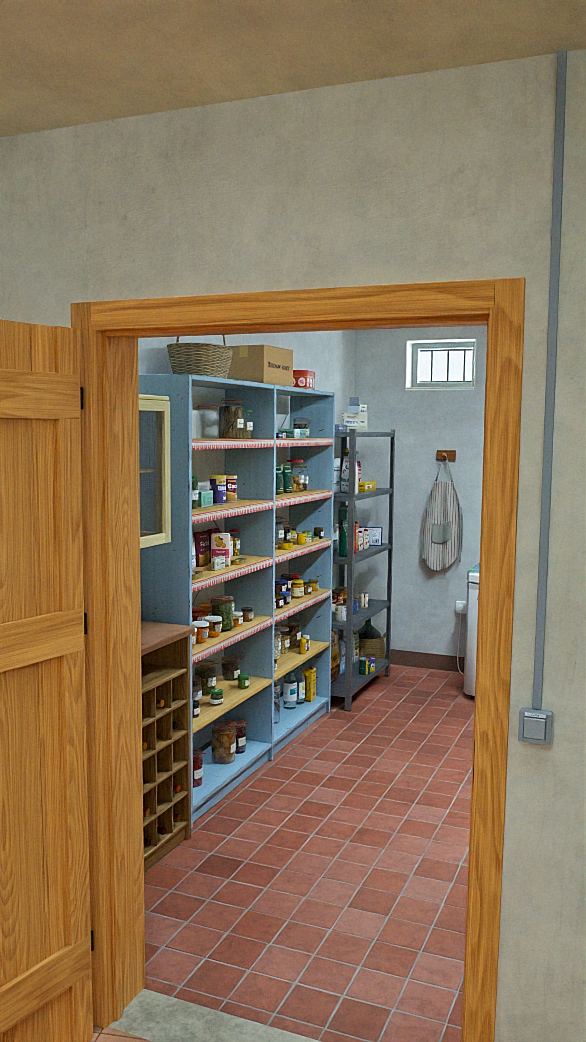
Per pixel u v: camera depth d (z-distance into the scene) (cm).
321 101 204.1
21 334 214.4
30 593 222.5
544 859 201.0
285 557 471.4
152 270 226.0
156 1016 261.8
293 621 553.0
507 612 197.7
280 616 469.2
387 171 199.7
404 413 643.0
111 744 249.7
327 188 205.6
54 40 179.7
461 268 195.4
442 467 635.9
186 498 370.9
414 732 515.7
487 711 201.7
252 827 389.6
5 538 214.6
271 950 296.7
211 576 394.1
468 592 571.4
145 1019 260.4
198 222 219.6
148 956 292.3
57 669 231.9
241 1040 251.8
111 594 245.8
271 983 278.7
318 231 207.5
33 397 217.0
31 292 241.6
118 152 226.6
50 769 232.1
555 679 196.1
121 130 225.6
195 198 219.3
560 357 189.0
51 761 232.2
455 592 641.2
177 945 298.8
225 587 468.7
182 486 371.1
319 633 546.8
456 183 193.9
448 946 299.8
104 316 231.7
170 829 364.9
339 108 202.6
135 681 261.9
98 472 239.1
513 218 189.9
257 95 209.3
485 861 205.4
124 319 229.4
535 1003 205.2
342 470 564.6
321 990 275.6
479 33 174.7
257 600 461.9
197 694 420.4
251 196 213.3
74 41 180.1
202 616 423.7
